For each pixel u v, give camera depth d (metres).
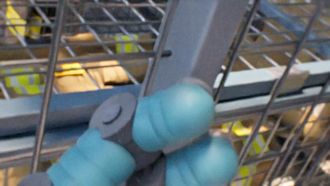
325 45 0.784
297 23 0.834
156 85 0.229
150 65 0.231
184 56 0.209
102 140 0.095
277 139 1.517
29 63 0.177
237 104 0.599
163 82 0.224
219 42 0.205
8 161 0.202
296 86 0.661
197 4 0.198
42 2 1.229
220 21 0.197
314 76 0.682
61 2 0.164
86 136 0.097
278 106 0.304
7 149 0.425
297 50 0.268
